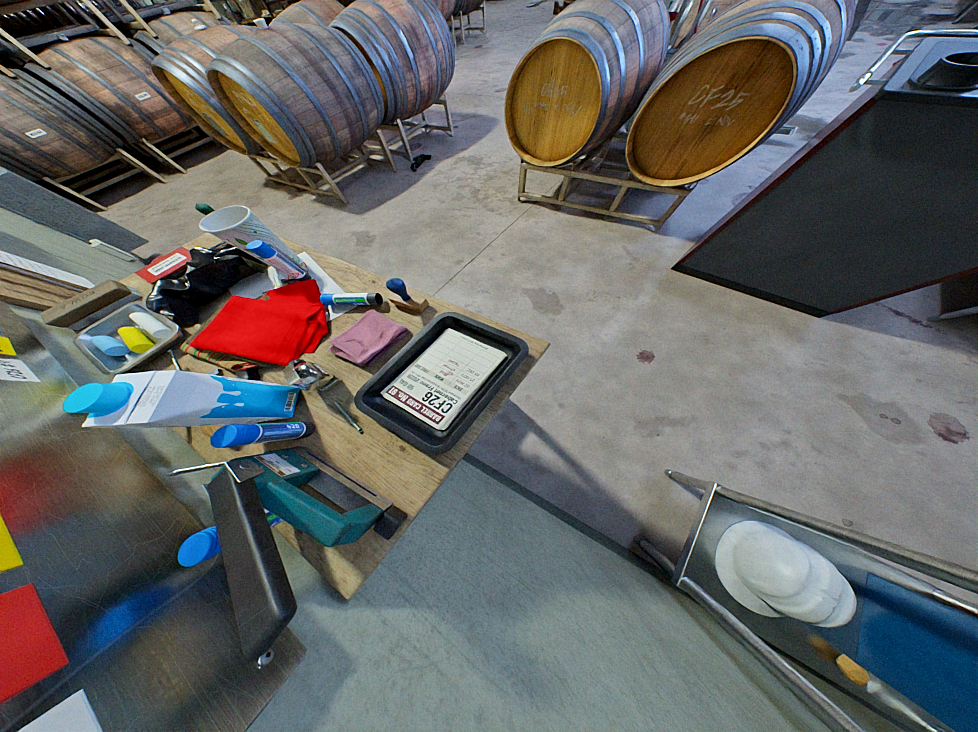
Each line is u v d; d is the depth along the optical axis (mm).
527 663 257
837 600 522
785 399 1053
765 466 946
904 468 904
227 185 2499
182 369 354
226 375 342
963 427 947
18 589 120
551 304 1408
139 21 2051
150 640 139
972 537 802
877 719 547
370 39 1573
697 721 294
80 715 98
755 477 932
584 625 360
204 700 129
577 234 1668
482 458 1053
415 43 1702
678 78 968
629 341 1251
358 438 283
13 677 99
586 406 1117
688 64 929
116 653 129
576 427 1077
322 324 357
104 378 356
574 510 936
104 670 123
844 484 898
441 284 1563
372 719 163
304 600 210
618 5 988
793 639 584
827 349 1138
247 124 1661
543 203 1867
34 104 1890
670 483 948
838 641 577
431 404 282
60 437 225
